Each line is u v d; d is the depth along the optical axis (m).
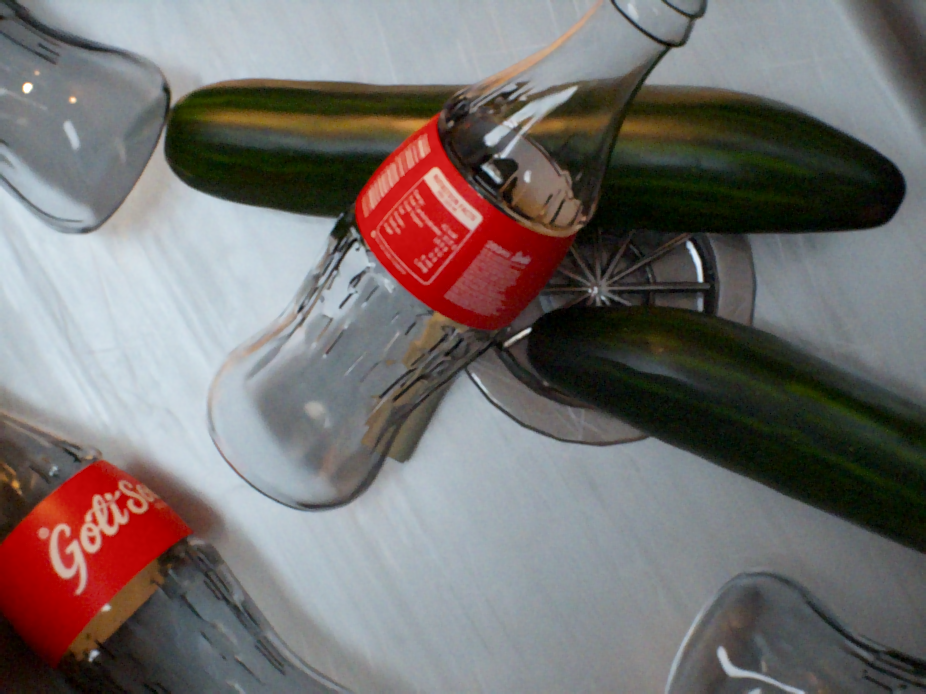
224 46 0.695
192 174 0.670
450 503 0.690
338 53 0.695
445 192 0.604
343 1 0.695
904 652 0.687
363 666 0.689
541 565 0.689
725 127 0.637
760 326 0.691
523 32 0.694
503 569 0.690
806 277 0.691
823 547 0.688
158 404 0.692
